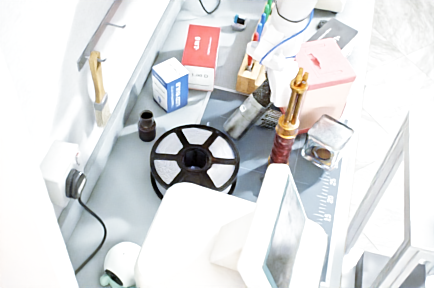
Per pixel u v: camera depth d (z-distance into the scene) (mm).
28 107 835
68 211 1084
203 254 726
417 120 1375
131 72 1327
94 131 1164
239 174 1252
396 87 2720
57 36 874
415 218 1194
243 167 1265
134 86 1322
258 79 1389
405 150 1362
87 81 1052
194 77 1370
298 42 1087
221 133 1239
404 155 1361
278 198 652
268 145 1310
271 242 625
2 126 254
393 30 2994
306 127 1328
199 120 1344
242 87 1397
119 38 1177
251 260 600
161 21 1458
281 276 655
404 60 2848
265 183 671
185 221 755
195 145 1214
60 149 951
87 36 997
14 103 260
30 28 781
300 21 1028
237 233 697
